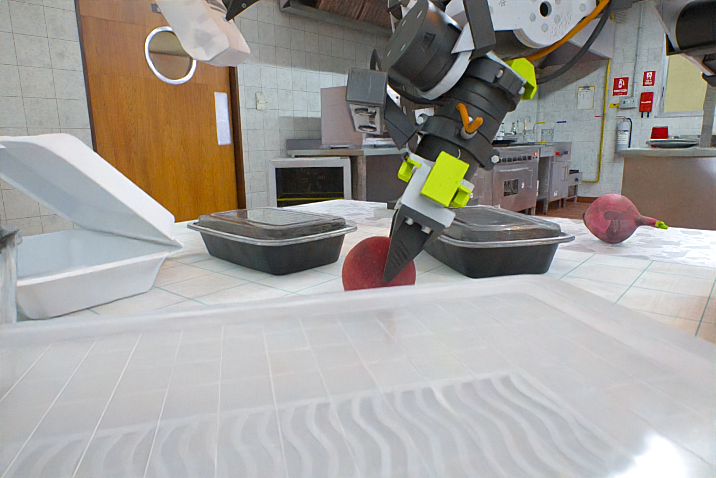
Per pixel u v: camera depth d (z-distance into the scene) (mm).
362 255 409
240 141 3419
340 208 1129
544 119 7457
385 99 389
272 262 551
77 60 2581
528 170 5482
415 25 372
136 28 2845
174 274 576
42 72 2466
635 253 651
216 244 623
